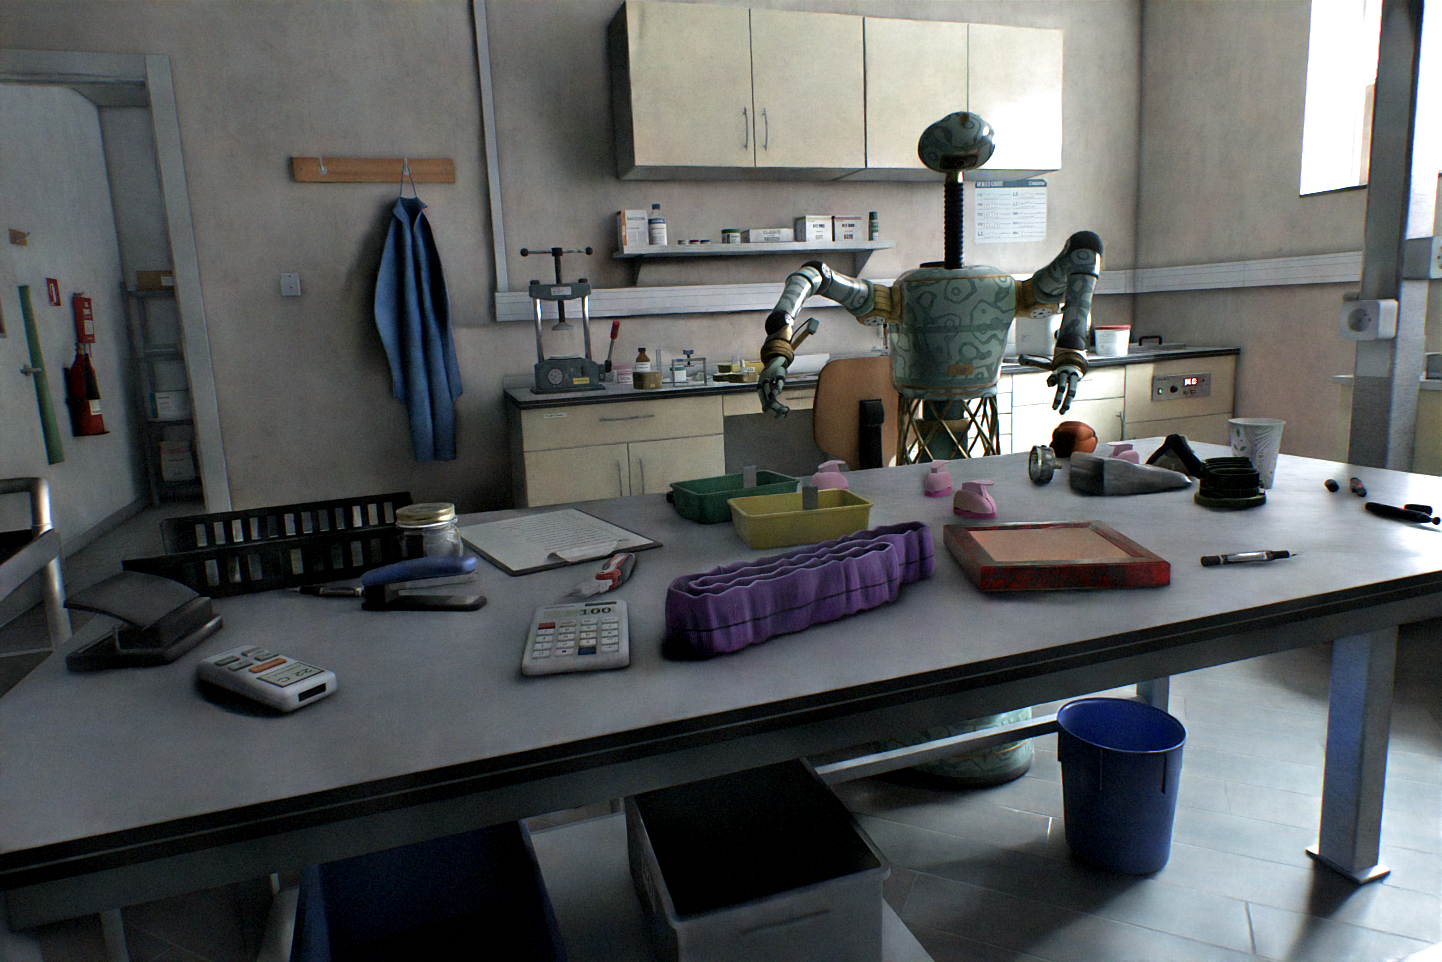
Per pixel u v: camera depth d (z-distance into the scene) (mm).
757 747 784
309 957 1059
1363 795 1629
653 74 3289
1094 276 1679
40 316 4625
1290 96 3650
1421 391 2692
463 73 3372
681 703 726
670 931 1090
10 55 2906
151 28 3032
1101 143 4358
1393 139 1461
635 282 3684
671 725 697
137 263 5991
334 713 738
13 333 3811
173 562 1052
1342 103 3651
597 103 3549
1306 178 3645
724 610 817
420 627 942
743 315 3878
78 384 4859
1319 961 1455
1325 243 3567
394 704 751
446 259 3447
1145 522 1235
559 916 1314
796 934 1089
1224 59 3925
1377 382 1524
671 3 3274
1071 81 4252
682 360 3248
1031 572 959
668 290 3693
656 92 3301
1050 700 886
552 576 1108
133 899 635
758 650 833
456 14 3335
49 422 4279
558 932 1021
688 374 3814
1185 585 961
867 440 2777
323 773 639
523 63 3437
